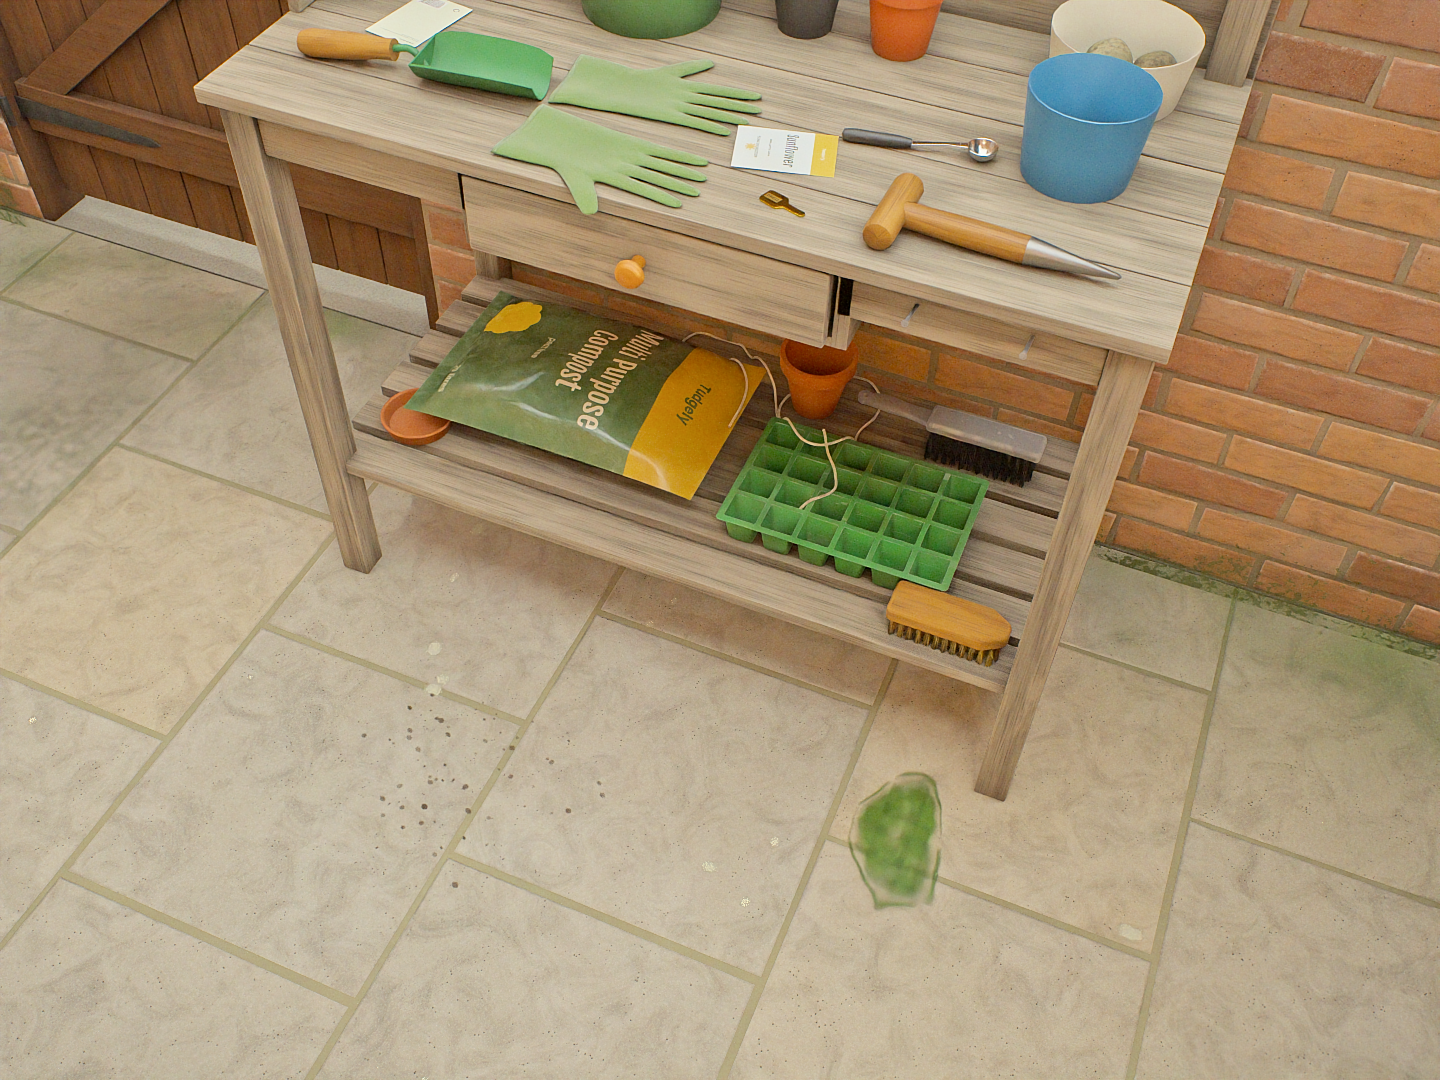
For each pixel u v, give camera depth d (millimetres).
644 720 2031
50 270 2692
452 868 1867
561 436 1980
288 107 1541
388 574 2205
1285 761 2006
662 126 1531
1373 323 1813
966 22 1696
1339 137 1663
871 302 1434
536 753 1991
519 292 2297
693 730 2022
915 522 1913
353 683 2065
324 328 1867
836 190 1458
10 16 2496
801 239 1400
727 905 1841
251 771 1962
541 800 1941
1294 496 2060
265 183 1658
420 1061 1696
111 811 1917
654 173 1459
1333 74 1615
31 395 2461
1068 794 1964
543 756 1988
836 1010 1750
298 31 1650
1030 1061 1712
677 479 1950
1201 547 2199
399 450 2049
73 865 1861
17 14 2486
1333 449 1973
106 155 2660
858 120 1548
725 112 1541
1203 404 2005
